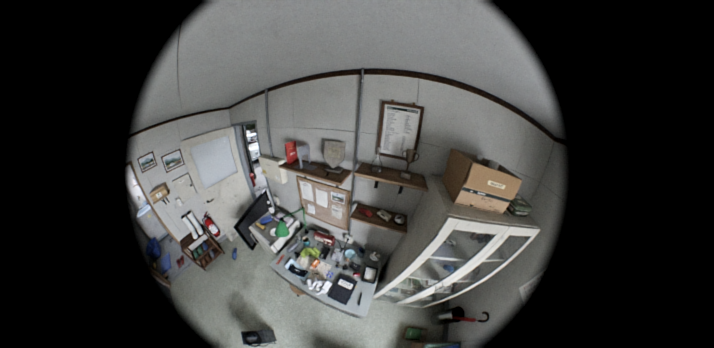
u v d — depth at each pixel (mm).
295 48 329
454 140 545
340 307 642
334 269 983
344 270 914
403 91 563
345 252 1156
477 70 227
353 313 596
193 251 779
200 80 264
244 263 1257
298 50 349
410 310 862
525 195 332
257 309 711
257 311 685
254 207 1724
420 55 315
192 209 939
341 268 998
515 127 295
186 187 829
